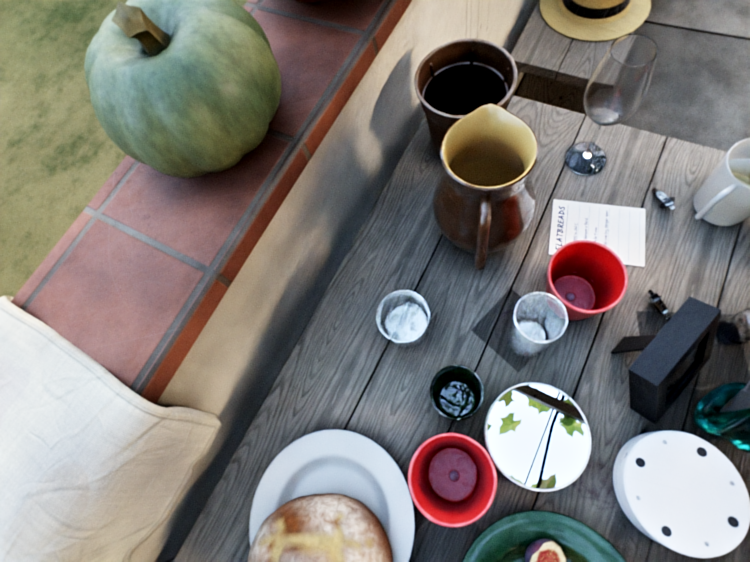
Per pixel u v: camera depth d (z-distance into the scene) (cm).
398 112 81.3
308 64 60.6
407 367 68.0
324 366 70.1
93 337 49.8
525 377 64.7
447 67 73.6
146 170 58.0
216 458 69.3
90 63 45.3
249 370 68.1
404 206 78.6
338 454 63.0
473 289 70.9
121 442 44.3
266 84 48.3
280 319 70.9
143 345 48.4
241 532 62.9
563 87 142.7
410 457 63.1
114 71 43.2
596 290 66.4
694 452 54.3
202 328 51.7
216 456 69.1
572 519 55.3
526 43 127.2
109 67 43.4
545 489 55.4
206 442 55.9
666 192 71.8
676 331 52.2
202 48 42.9
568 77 121.7
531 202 61.6
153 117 43.6
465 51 71.5
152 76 42.3
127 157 59.4
